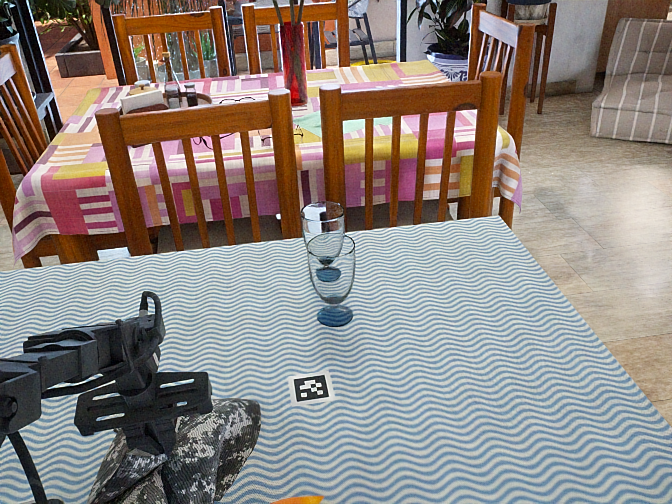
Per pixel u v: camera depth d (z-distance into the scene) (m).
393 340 1.018
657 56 4.111
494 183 2.018
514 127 2.264
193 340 1.044
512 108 2.235
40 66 4.118
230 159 1.856
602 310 2.374
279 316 1.090
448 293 1.124
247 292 1.160
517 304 1.085
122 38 2.709
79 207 1.851
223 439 0.822
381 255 1.250
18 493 0.793
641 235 2.839
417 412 0.878
